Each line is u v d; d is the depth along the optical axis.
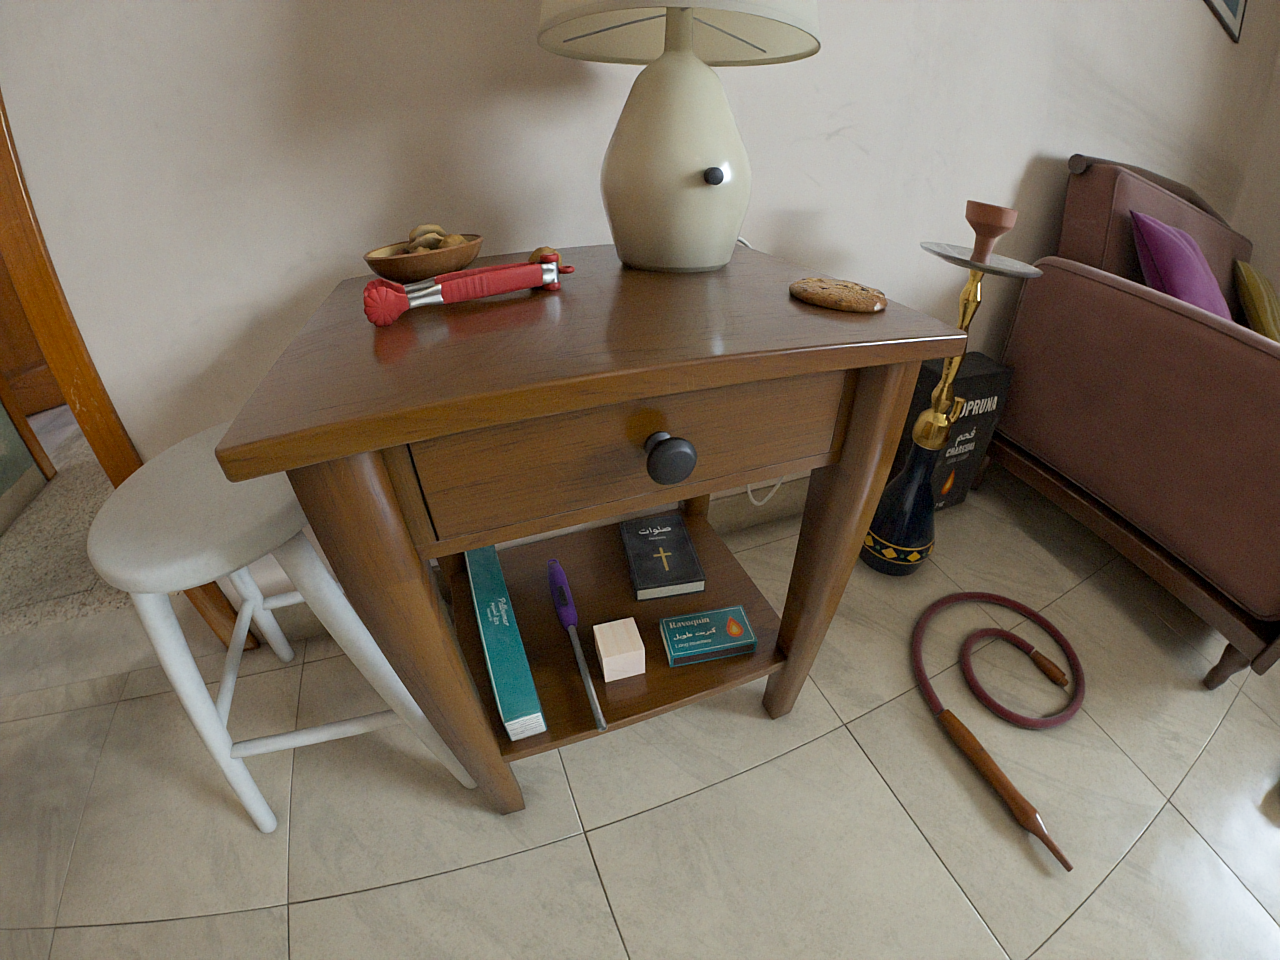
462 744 0.442
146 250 0.402
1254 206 1.189
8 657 0.618
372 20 0.380
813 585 0.519
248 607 0.594
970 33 0.602
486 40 0.438
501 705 0.503
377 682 0.478
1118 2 0.623
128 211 0.370
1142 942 0.373
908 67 0.614
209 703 0.421
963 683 0.732
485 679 0.580
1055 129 0.770
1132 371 0.713
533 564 0.746
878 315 0.368
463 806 0.578
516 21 0.436
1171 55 0.742
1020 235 0.901
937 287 0.897
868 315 0.366
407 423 0.229
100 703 0.598
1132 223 0.732
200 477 0.409
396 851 0.518
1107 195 0.732
